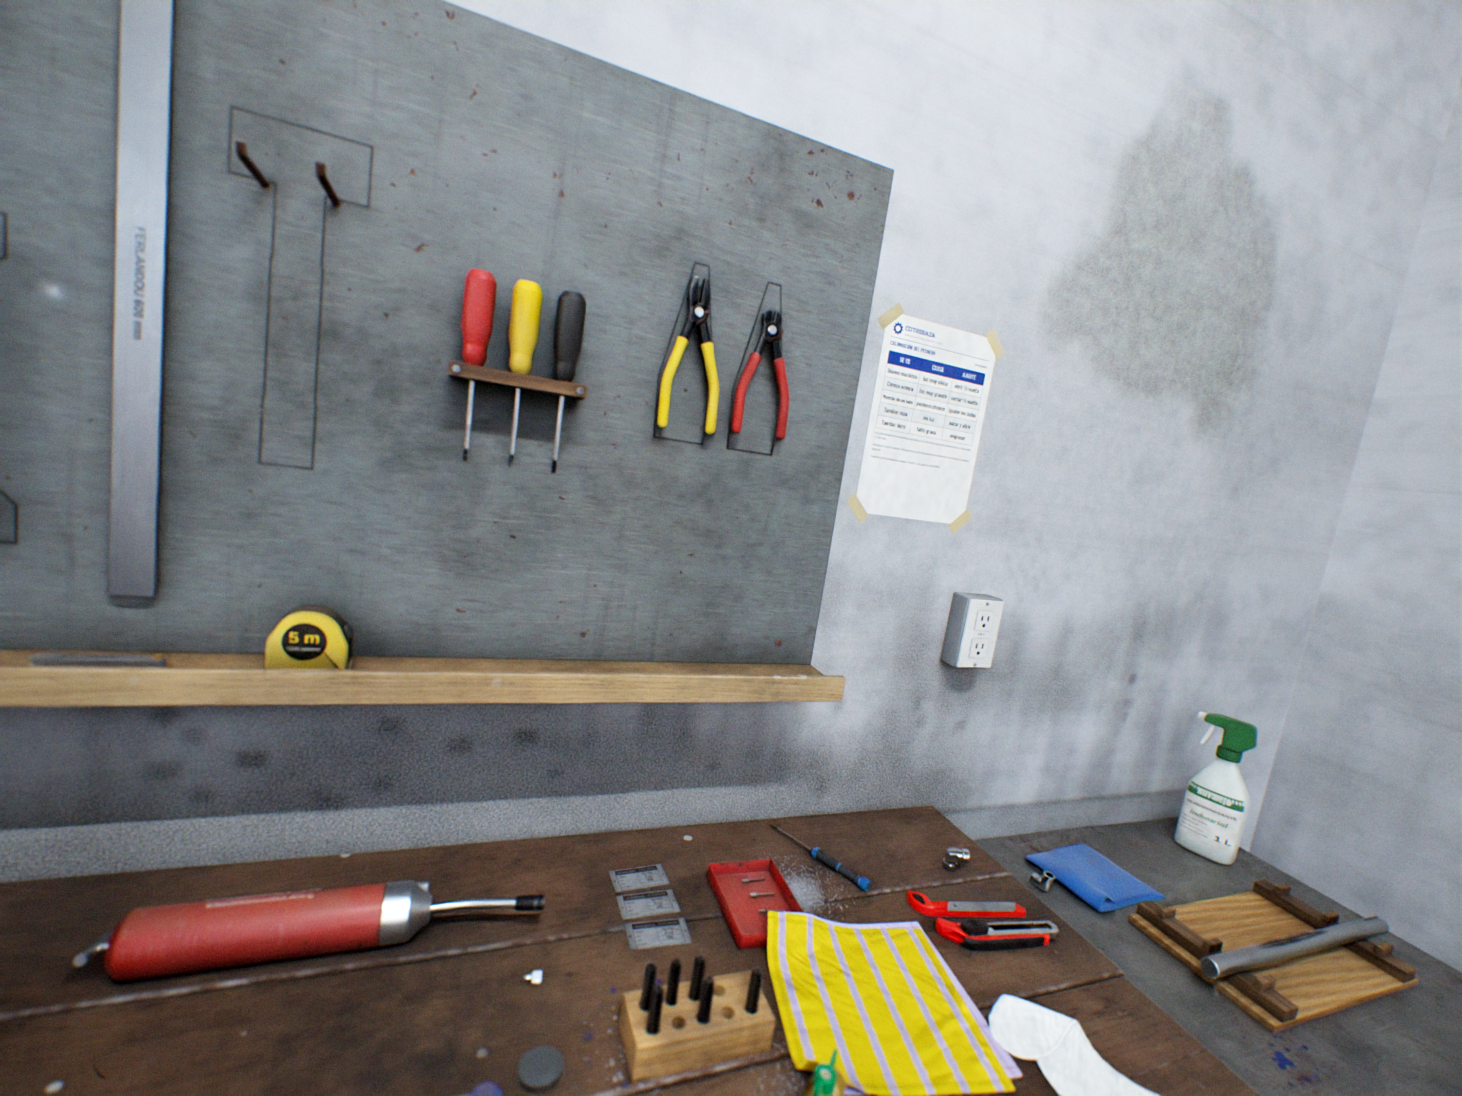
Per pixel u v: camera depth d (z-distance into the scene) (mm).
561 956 696
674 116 774
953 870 958
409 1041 577
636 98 755
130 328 619
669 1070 581
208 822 754
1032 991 750
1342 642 1449
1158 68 1059
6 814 684
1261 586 1412
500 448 769
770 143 821
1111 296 1110
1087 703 1273
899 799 1139
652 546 859
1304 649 1514
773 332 848
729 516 892
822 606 1009
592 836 912
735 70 818
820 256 873
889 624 1062
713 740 980
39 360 608
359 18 649
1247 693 1464
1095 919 1029
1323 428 1391
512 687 726
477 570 784
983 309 1019
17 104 573
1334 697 1454
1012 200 1002
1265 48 1136
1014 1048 661
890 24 881
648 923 762
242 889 721
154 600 673
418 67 674
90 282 611
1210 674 1401
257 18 621
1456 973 1032
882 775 1115
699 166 794
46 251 596
